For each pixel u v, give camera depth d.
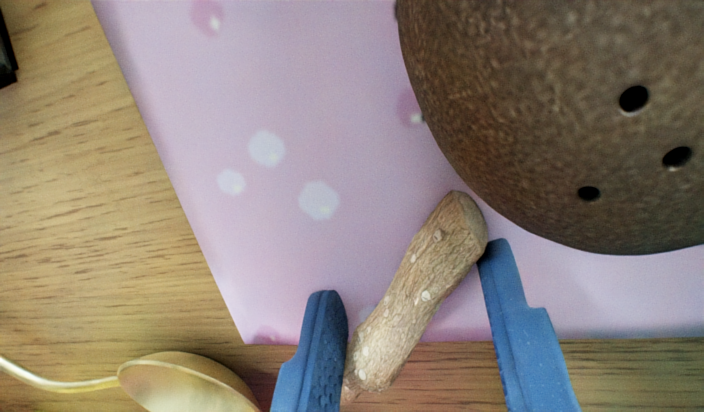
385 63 0.094
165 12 0.096
